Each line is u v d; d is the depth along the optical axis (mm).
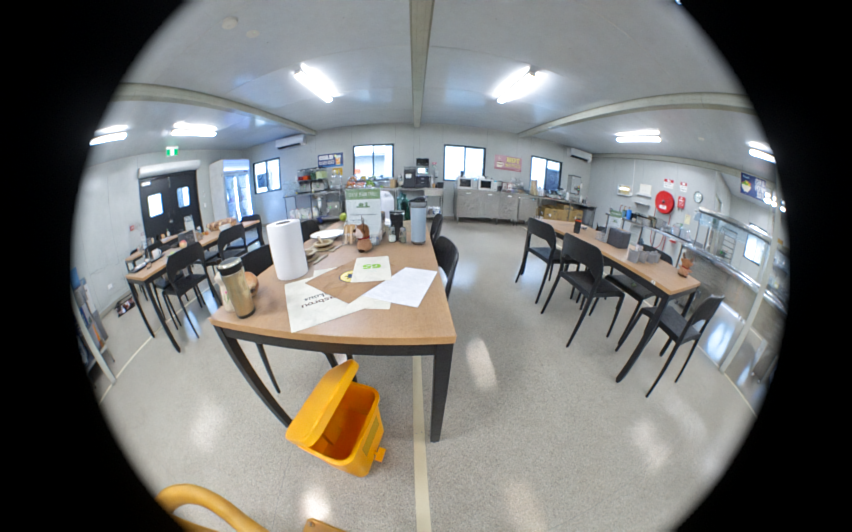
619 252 1188
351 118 4012
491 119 4079
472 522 392
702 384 497
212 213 3677
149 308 1062
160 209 3023
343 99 2832
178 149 1932
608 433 625
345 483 529
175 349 792
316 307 551
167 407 386
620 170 4116
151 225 1669
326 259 906
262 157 4608
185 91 669
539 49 1221
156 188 1634
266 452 543
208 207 3489
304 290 636
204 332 1142
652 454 362
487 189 5148
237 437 539
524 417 862
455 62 1813
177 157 2012
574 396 920
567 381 1035
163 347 760
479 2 737
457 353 1344
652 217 2121
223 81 1021
